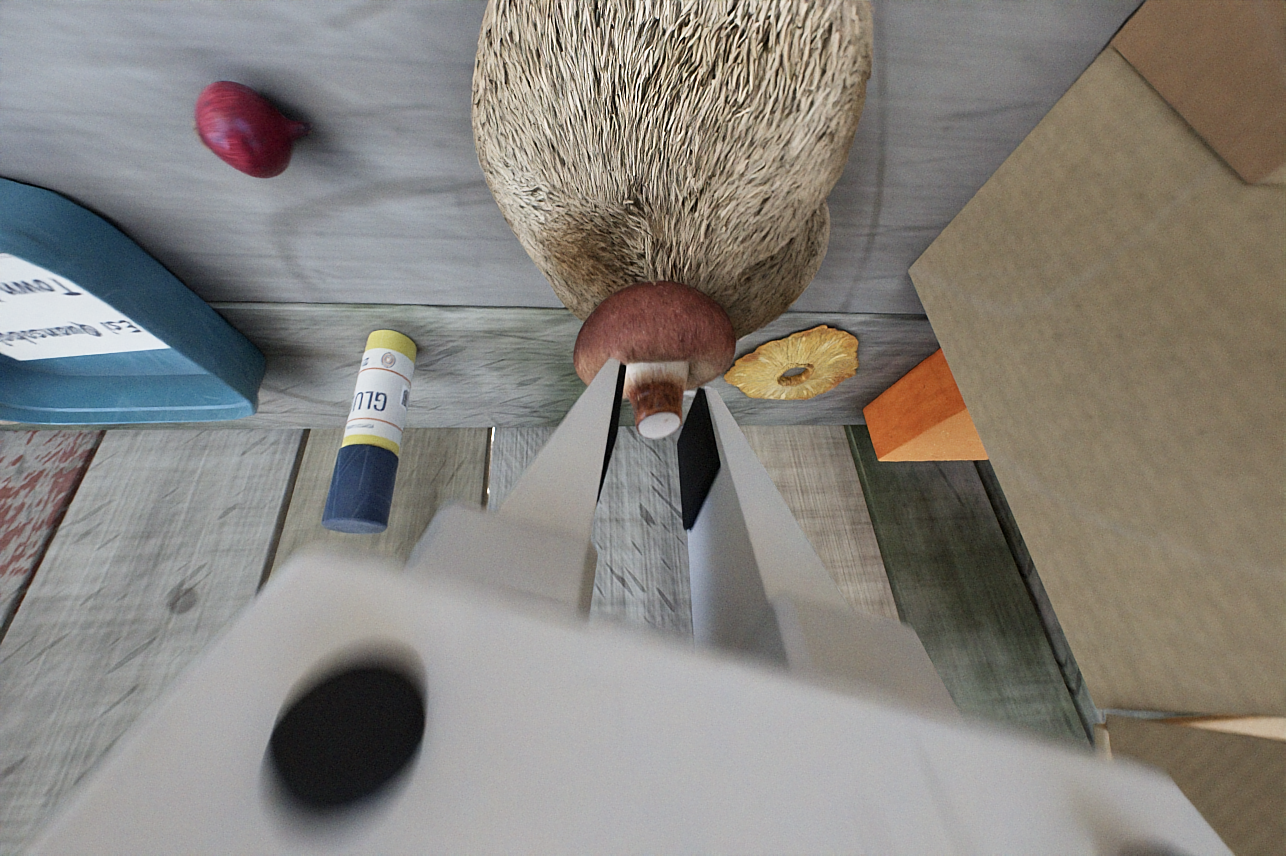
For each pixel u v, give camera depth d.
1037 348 0.152
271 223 0.173
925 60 0.133
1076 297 0.140
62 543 0.294
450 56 0.127
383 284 0.205
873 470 0.366
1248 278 0.104
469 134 0.146
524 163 0.103
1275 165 0.099
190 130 0.141
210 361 0.207
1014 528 0.355
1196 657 0.113
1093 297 0.135
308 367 0.261
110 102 0.133
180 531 0.303
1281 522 0.099
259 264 0.191
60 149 0.145
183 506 0.311
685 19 0.081
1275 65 0.099
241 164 0.128
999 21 0.125
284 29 0.120
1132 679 0.126
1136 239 0.125
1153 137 0.121
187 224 0.172
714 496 0.080
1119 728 0.125
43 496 0.306
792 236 0.124
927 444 0.303
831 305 0.233
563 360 0.267
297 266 0.193
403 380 0.229
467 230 0.180
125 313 0.169
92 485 0.312
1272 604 0.101
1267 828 0.095
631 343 0.108
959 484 0.367
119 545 0.297
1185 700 0.115
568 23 0.083
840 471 0.364
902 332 0.257
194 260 0.188
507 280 0.206
